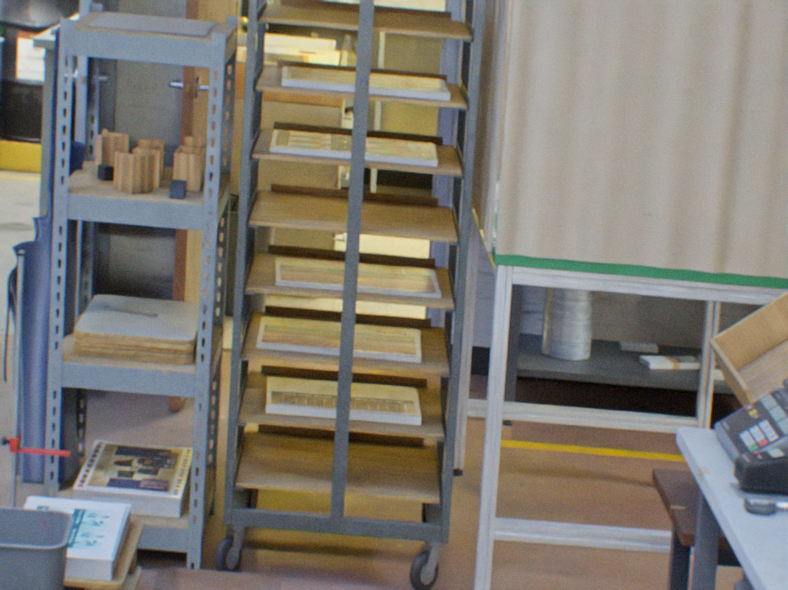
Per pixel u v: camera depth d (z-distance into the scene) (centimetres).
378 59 1234.9
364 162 540.3
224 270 601.8
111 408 713.4
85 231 599.2
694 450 410.3
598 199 530.7
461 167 558.7
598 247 532.7
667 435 745.6
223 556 554.4
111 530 511.6
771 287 537.3
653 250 534.1
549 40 523.8
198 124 710.8
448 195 797.6
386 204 591.7
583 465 697.4
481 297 804.3
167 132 791.8
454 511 634.4
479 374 808.9
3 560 443.3
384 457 592.8
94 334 552.9
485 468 544.1
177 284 707.0
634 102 527.5
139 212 540.7
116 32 533.1
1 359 765.3
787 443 393.0
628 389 808.4
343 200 591.7
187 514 565.5
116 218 540.9
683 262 535.0
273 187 595.8
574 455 708.5
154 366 549.8
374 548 593.3
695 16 523.9
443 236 548.8
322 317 601.7
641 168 530.8
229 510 554.9
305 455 587.6
